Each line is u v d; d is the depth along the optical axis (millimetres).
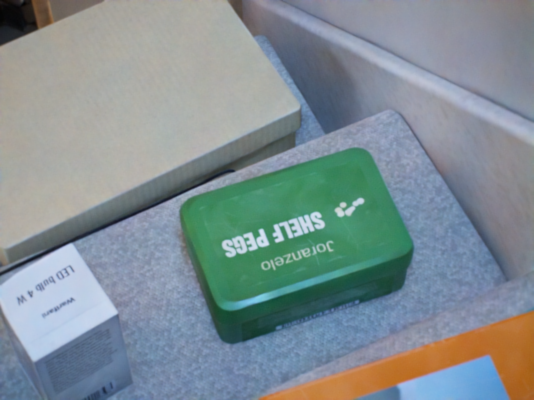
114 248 980
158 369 929
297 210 925
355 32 1134
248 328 919
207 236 915
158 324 947
